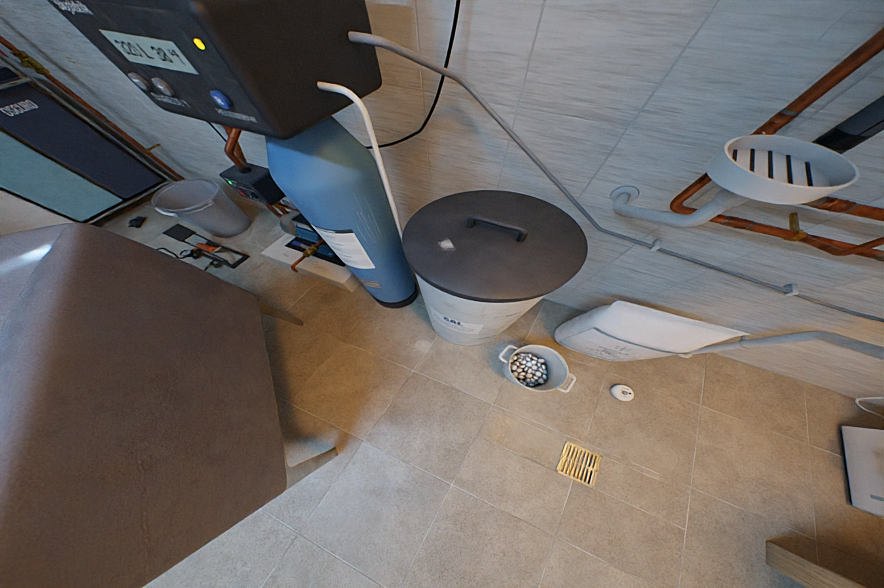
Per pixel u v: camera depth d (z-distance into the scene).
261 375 0.642
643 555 0.702
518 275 0.414
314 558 0.703
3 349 0.308
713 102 0.359
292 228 1.003
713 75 0.336
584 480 0.832
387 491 0.779
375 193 0.501
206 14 0.195
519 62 0.401
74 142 1.128
